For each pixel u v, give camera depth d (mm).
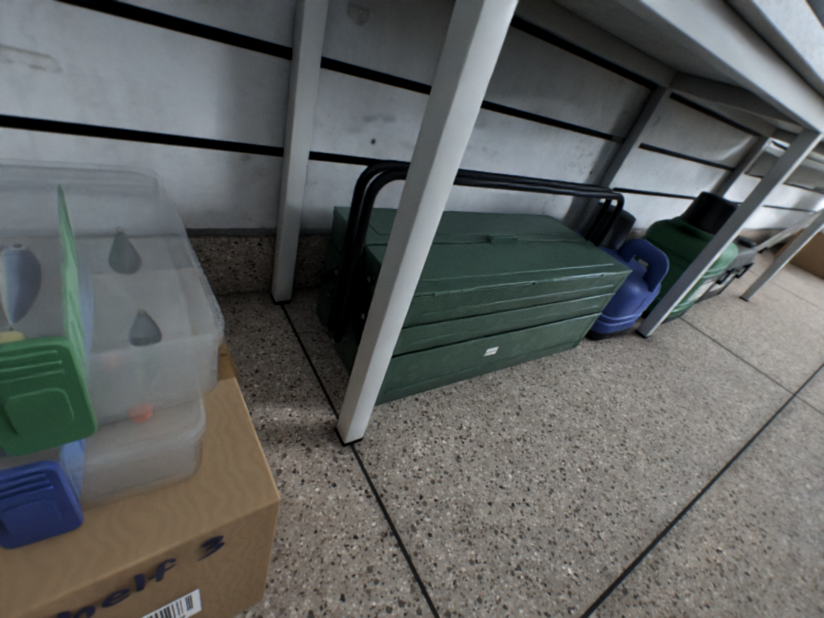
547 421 567
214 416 242
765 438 691
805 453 689
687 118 936
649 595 403
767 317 1228
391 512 396
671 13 277
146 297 306
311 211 564
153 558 180
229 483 213
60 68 343
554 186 535
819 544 527
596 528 449
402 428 483
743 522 519
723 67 372
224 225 510
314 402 477
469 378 591
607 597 389
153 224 465
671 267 879
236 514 202
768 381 873
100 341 262
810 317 1362
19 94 341
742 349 974
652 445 590
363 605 327
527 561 395
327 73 459
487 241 564
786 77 430
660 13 272
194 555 202
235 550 224
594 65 671
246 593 280
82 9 328
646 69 703
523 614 356
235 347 511
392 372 467
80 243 444
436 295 407
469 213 640
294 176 487
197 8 365
